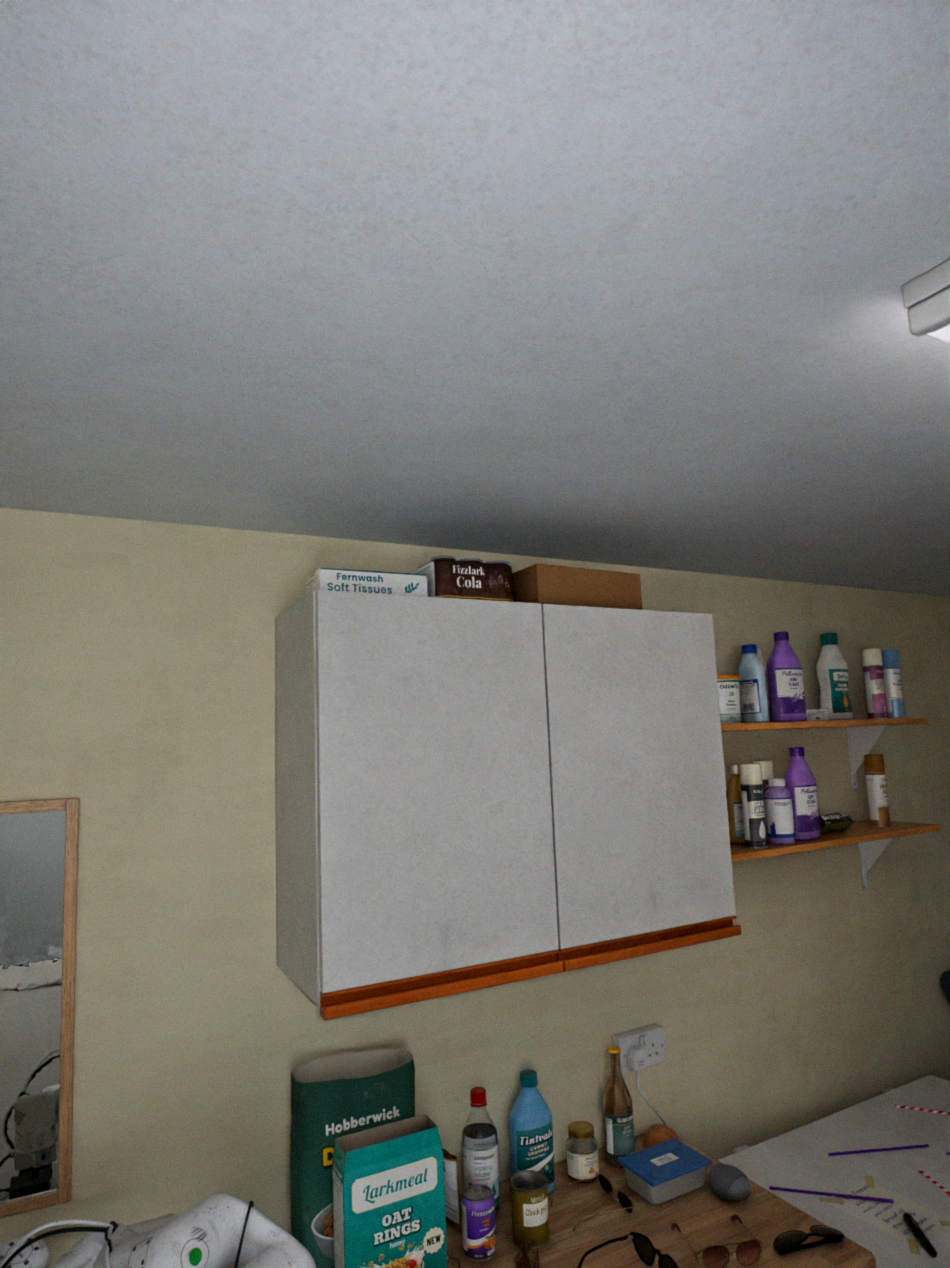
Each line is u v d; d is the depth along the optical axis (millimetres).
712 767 1755
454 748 1461
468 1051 1720
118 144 597
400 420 1135
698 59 541
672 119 595
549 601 1685
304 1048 1558
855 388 1080
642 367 999
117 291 789
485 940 1434
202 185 646
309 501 1486
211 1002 1491
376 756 1387
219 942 1514
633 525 1739
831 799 2388
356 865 1341
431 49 526
